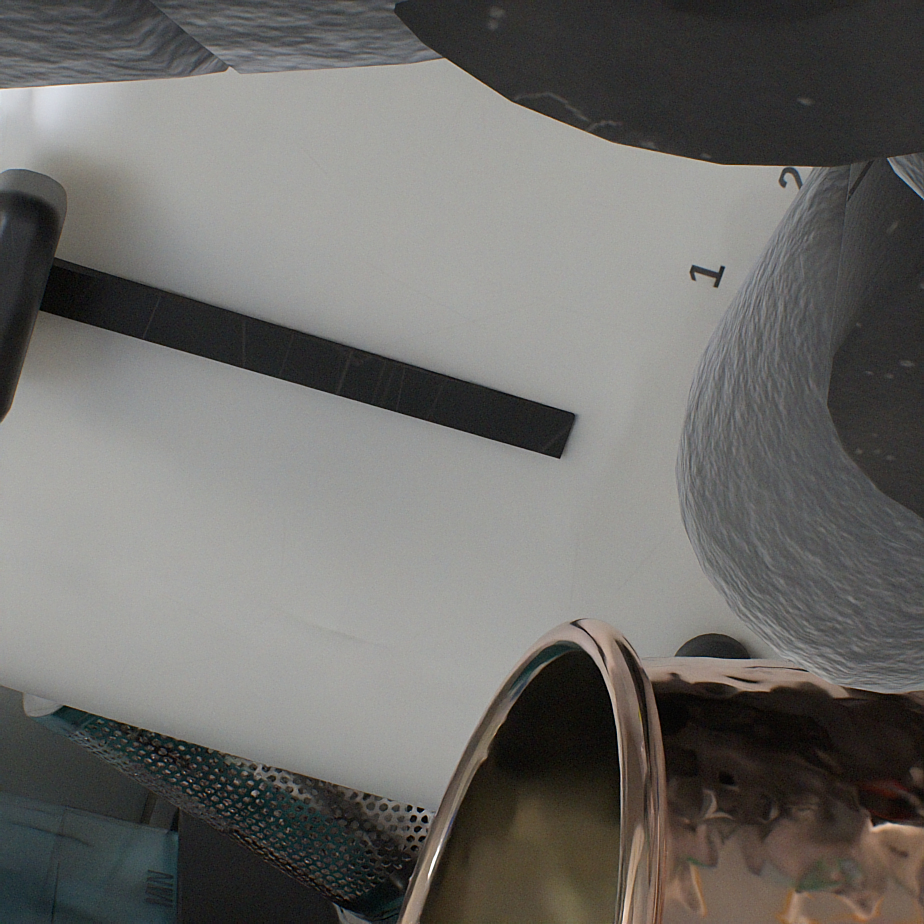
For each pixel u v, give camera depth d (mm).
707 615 382
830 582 114
